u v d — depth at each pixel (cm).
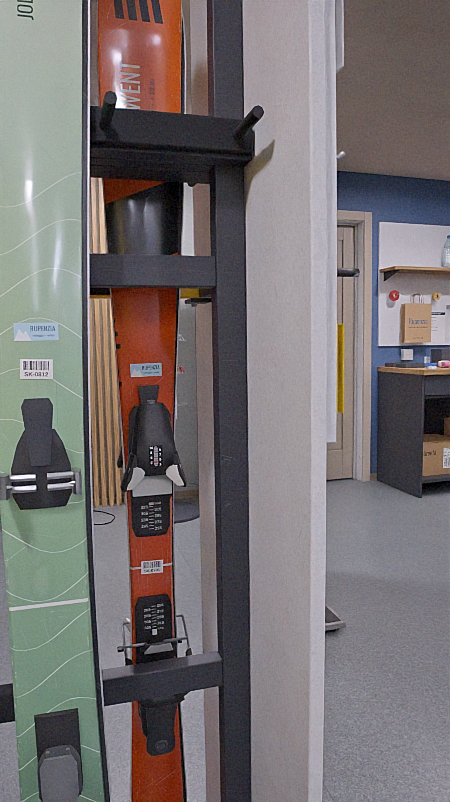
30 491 59.8
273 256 66.5
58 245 61.4
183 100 81.6
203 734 159.9
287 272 62.7
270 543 71.7
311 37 54.6
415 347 451.8
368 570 274.8
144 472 80.0
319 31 54.7
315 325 57.6
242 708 81.9
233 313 75.8
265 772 77.4
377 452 448.9
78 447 62.6
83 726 64.1
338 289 441.6
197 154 69.1
